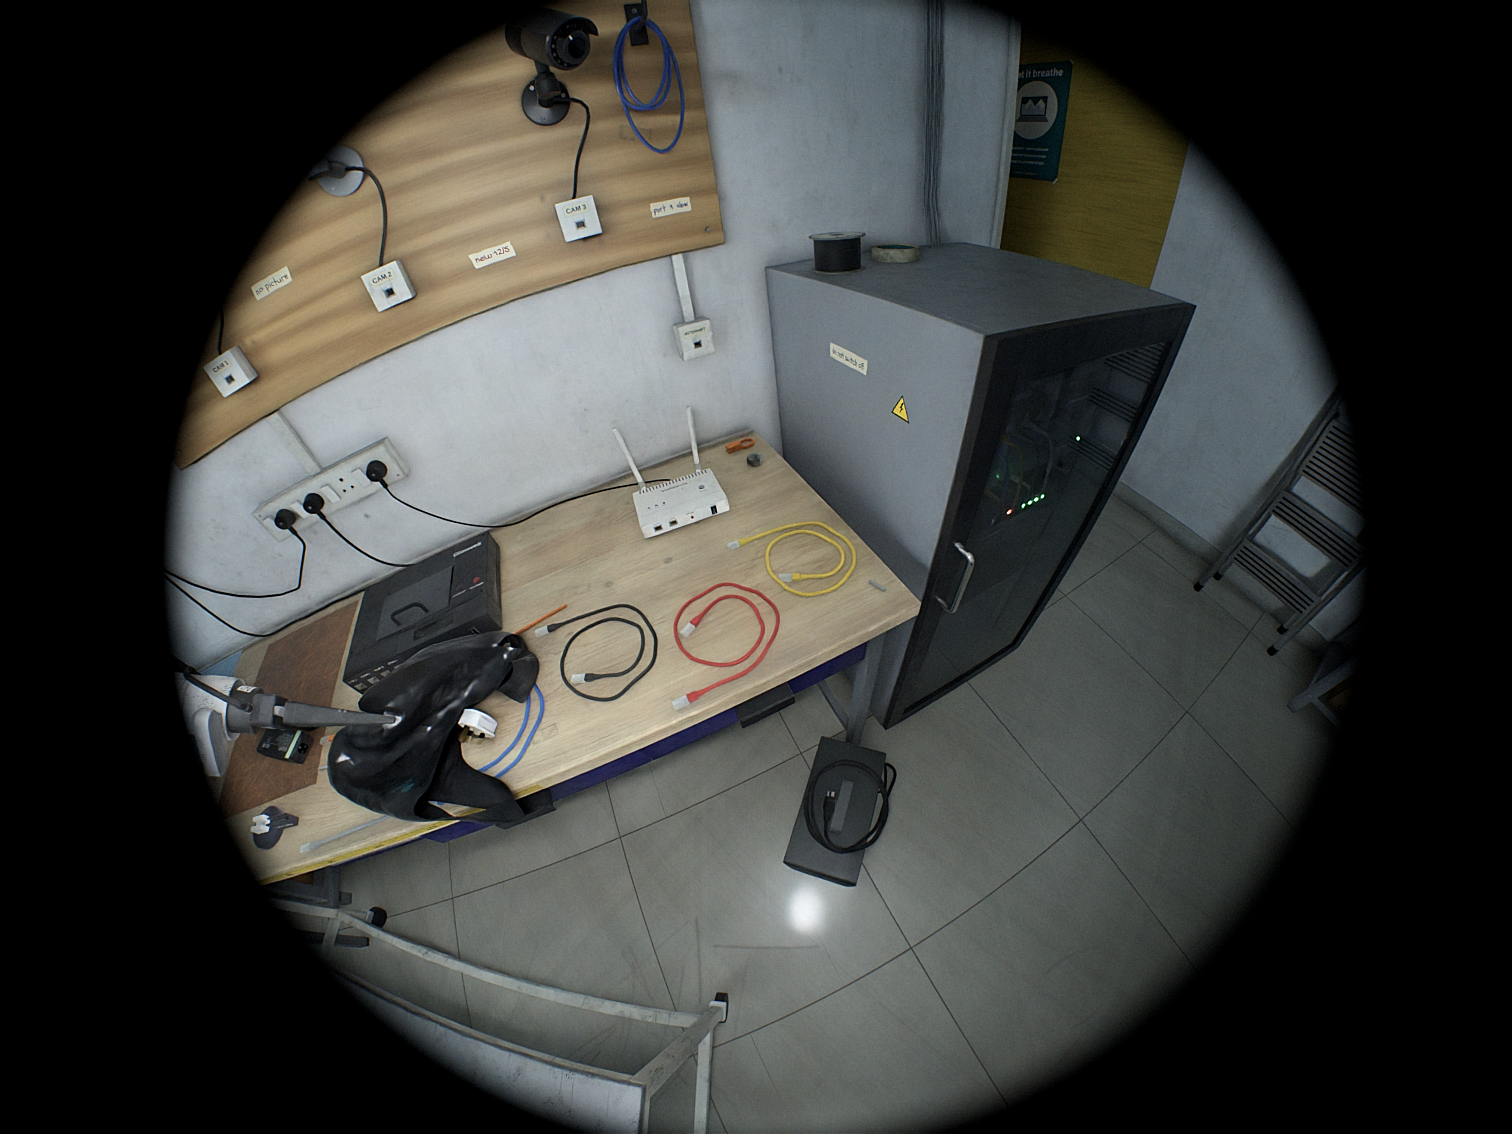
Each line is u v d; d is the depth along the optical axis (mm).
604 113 471
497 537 835
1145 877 820
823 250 632
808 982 812
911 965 809
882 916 900
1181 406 1366
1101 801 987
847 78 556
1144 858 853
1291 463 1031
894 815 1071
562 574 732
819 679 727
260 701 311
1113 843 903
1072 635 1368
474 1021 736
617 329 727
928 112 639
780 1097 631
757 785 1175
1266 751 933
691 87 487
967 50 559
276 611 706
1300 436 971
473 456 752
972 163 745
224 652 676
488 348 645
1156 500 1628
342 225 405
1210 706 1085
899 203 763
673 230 637
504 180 479
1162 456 1528
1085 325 422
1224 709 1065
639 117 494
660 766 1240
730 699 540
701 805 1149
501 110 411
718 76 497
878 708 1169
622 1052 711
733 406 943
